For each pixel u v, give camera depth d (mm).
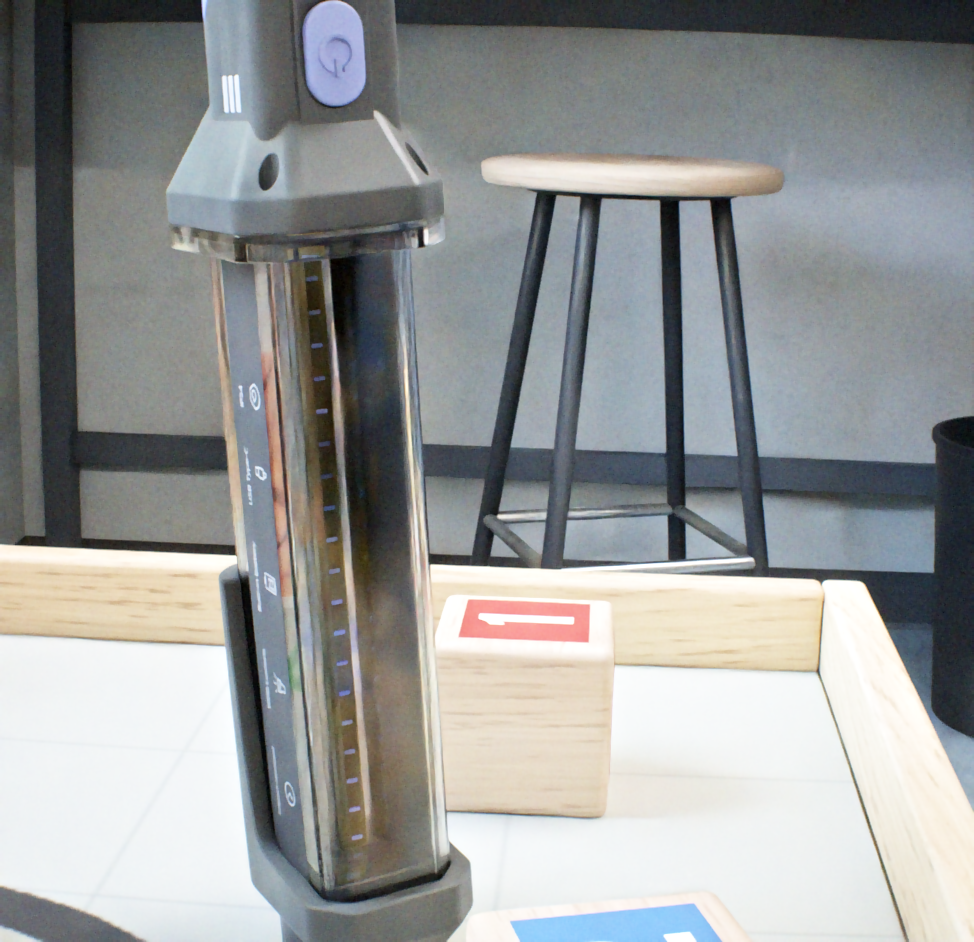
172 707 547
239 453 367
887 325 2218
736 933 307
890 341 2222
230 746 517
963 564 1879
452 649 463
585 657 461
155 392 2309
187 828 459
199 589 604
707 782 498
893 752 447
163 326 2287
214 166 339
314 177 324
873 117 2157
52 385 2255
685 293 2228
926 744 451
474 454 2246
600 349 2253
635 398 2264
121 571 605
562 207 2213
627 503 2298
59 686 562
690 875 439
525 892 428
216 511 2341
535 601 504
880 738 463
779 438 2263
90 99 2223
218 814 469
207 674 579
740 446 1794
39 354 2246
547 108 2185
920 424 2245
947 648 1928
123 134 2231
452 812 475
